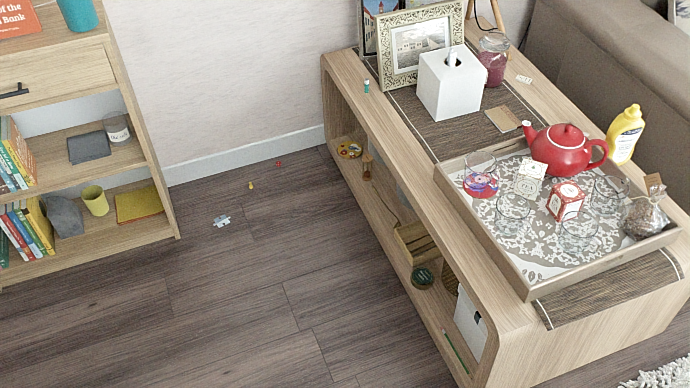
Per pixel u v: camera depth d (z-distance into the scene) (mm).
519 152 1659
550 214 1507
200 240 2061
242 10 1858
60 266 1978
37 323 1855
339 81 1923
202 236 2073
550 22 2133
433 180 1612
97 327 1841
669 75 1701
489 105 1815
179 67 1915
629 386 1661
